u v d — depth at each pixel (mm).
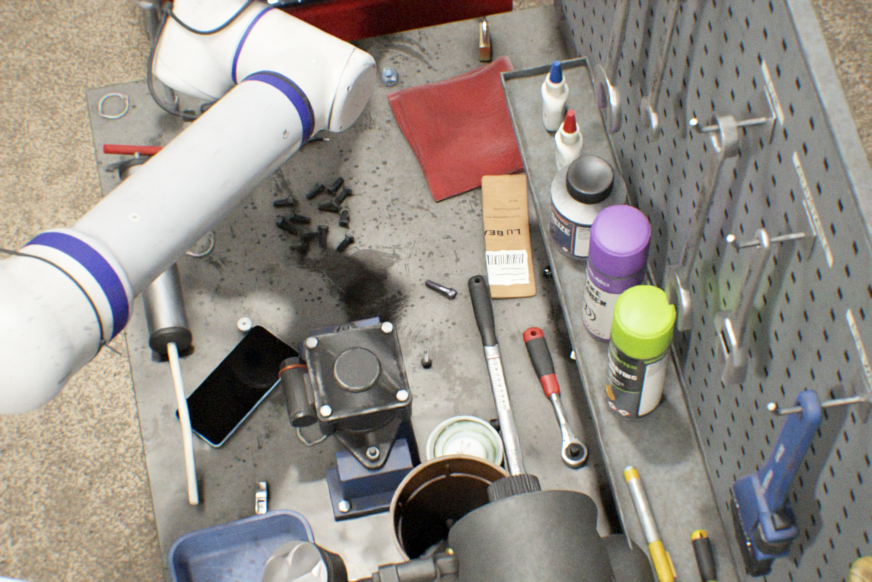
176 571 2566
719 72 1926
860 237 1585
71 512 3612
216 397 2708
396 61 2951
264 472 2668
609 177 2375
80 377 3729
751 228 1921
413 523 2570
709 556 2284
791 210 1769
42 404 2025
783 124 1740
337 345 2575
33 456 3661
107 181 2870
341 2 3151
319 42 2402
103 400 3708
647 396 2322
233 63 2421
